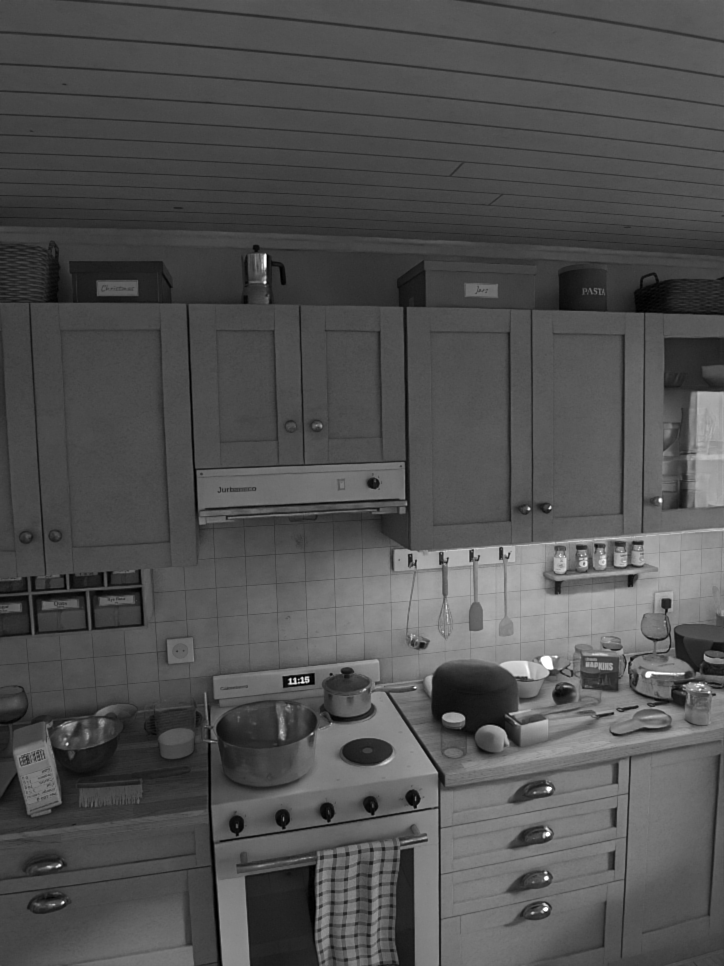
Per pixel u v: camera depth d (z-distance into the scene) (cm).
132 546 174.8
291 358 180.5
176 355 173.5
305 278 213.1
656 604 251.6
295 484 183.3
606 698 213.2
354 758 178.0
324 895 159.7
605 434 205.4
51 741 174.2
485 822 178.7
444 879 177.2
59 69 105.7
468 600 234.4
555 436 201.5
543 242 223.6
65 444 169.0
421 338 188.5
